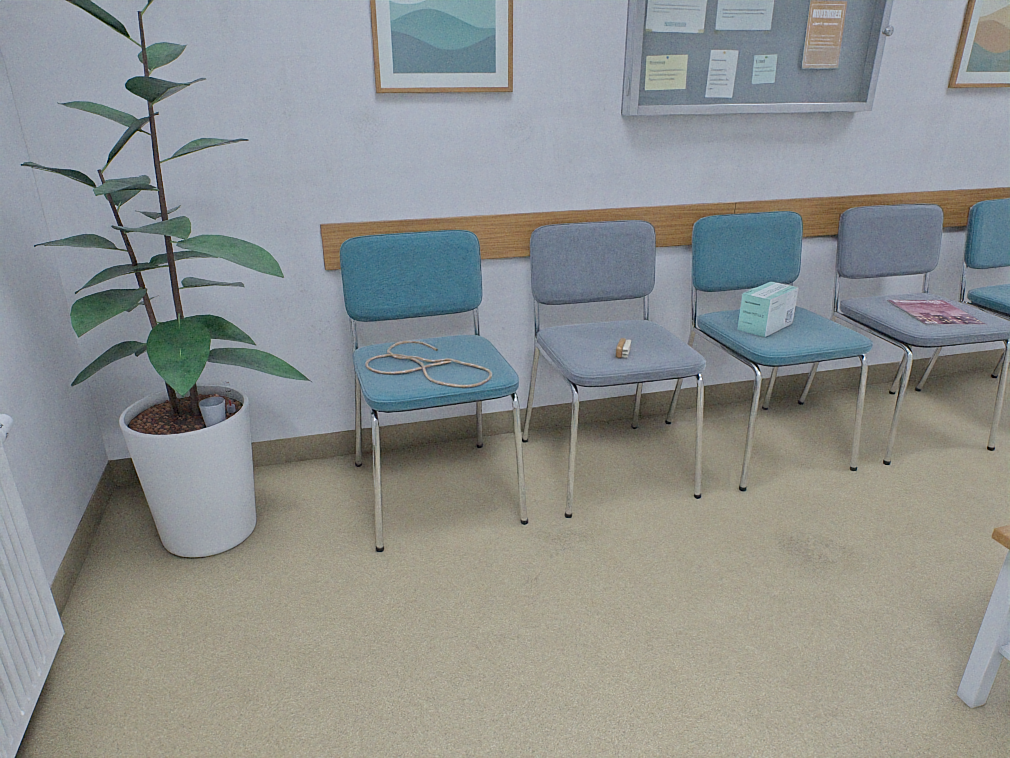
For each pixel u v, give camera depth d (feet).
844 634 5.769
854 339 7.528
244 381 7.782
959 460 8.333
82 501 6.798
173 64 6.447
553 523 7.185
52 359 6.446
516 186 7.754
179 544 6.601
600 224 7.763
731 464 8.255
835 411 9.531
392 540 6.929
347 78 6.882
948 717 5.030
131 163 6.665
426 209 7.586
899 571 6.492
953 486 7.814
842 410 9.558
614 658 5.537
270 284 7.449
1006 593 4.722
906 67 8.478
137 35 6.288
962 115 8.957
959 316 8.201
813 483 7.874
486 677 5.365
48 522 5.948
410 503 7.520
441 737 4.884
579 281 7.842
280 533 7.036
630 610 6.028
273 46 6.606
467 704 5.137
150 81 4.828
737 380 9.640
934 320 8.071
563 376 7.112
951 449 8.575
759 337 7.596
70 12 6.095
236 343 7.595
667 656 5.555
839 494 7.670
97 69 6.306
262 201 7.109
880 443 8.714
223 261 7.232
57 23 6.100
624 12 7.345
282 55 6.655
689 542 6.894
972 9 8.343
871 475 8.028
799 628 5.832
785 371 9.807
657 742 4.845
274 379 7.865
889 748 4.800
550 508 7.431
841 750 4.787
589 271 7.847
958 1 8.325
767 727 4.955
